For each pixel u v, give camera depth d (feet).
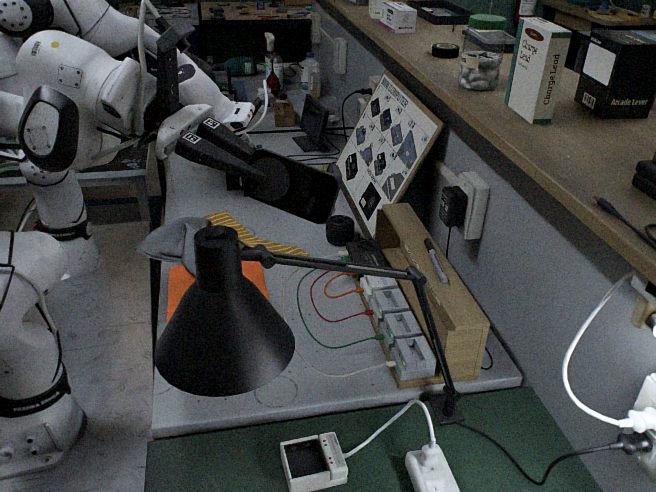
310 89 7.670
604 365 2.703
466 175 3.782
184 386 1.954
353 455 2.922
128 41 4.385
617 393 2.629
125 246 5.501
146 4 2.270
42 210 4.776
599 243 2.662
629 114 2.893
